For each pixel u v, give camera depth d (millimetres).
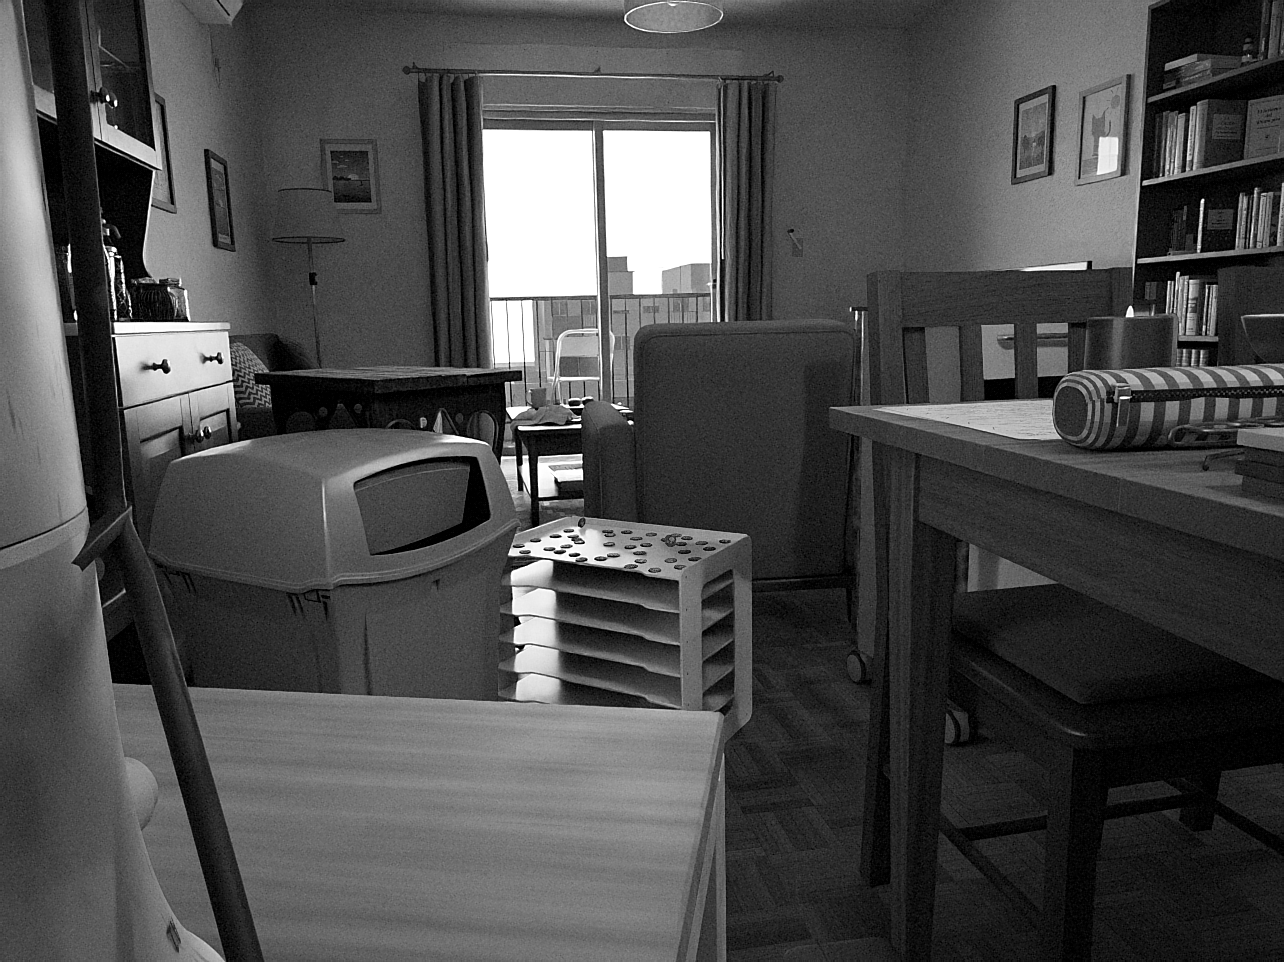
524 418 4033
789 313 6057
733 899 1395
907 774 1083
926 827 1101
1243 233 3154
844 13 5547
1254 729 975
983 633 1130
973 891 1400
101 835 165
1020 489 829
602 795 304
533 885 257
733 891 1414
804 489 2444
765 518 2457
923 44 5730
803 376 2348
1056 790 947
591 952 229
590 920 241
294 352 4381
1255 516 503
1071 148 4400
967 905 1368
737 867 1475
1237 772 1735
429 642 1413
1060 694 998
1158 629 1109
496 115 5554
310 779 320
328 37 5291
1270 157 2978
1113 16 4072
